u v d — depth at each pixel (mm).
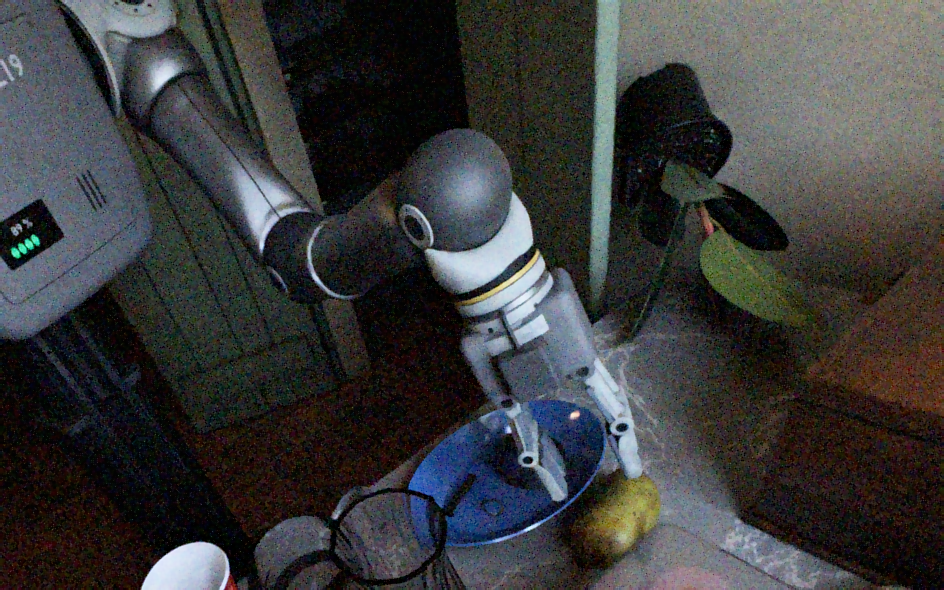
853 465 374
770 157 669
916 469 345
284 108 1659
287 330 2070
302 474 2019
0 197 539
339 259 499
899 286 388
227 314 1998
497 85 778
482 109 848
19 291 576
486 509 553
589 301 762
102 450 906
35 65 537
